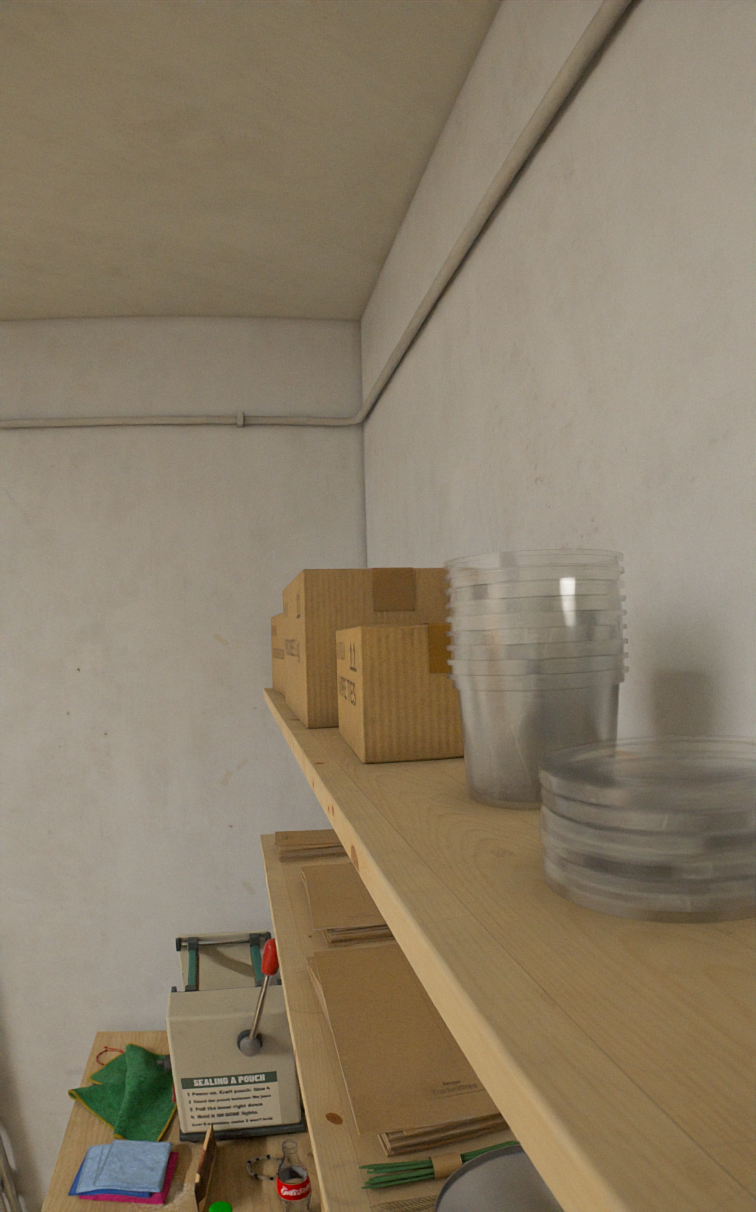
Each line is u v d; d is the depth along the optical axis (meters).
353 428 1.642
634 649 0.529
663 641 0.490
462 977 0.183
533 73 0.637
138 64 0.771
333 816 0.417
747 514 0.396
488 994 0.171
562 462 0.647
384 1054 0.565
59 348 1.513
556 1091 0.124
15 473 1.472
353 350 1.659
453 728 0.552
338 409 1.639
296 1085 1.055
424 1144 0.454
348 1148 0.460
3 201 1.033
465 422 0.920
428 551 1.111
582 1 0.516
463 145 0.872
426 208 1.066
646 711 0.511
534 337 0.694
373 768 0.524
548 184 0.633
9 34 0.669
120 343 1.544
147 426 1.544
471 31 0.748
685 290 0.440
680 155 0.423
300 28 0.738
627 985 0.168
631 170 0.487
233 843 1.508
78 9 0.654
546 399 0.675
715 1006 0.149
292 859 1.257
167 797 1.487
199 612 1.536
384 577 0.801
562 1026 0.151
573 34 0.543
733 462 0.407
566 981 0.175
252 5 0.691
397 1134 0.449
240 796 1.520
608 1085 0.124
